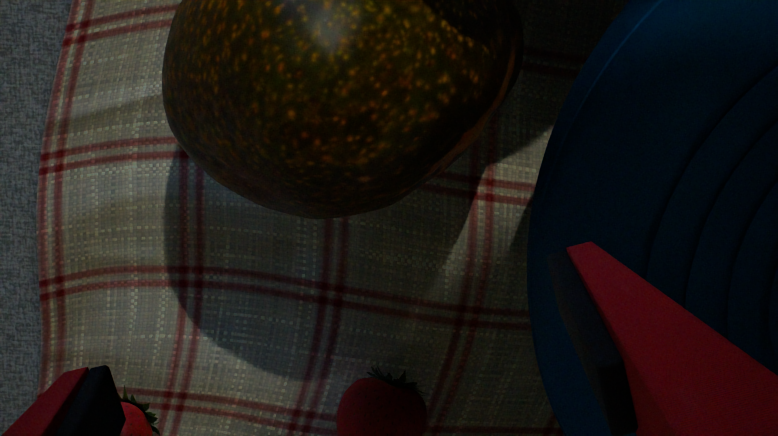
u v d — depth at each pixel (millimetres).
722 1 325
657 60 332
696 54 329
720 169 339
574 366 363
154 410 430
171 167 408
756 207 344
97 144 406
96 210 410
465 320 423
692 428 86
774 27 325
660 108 334
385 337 425
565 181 347
